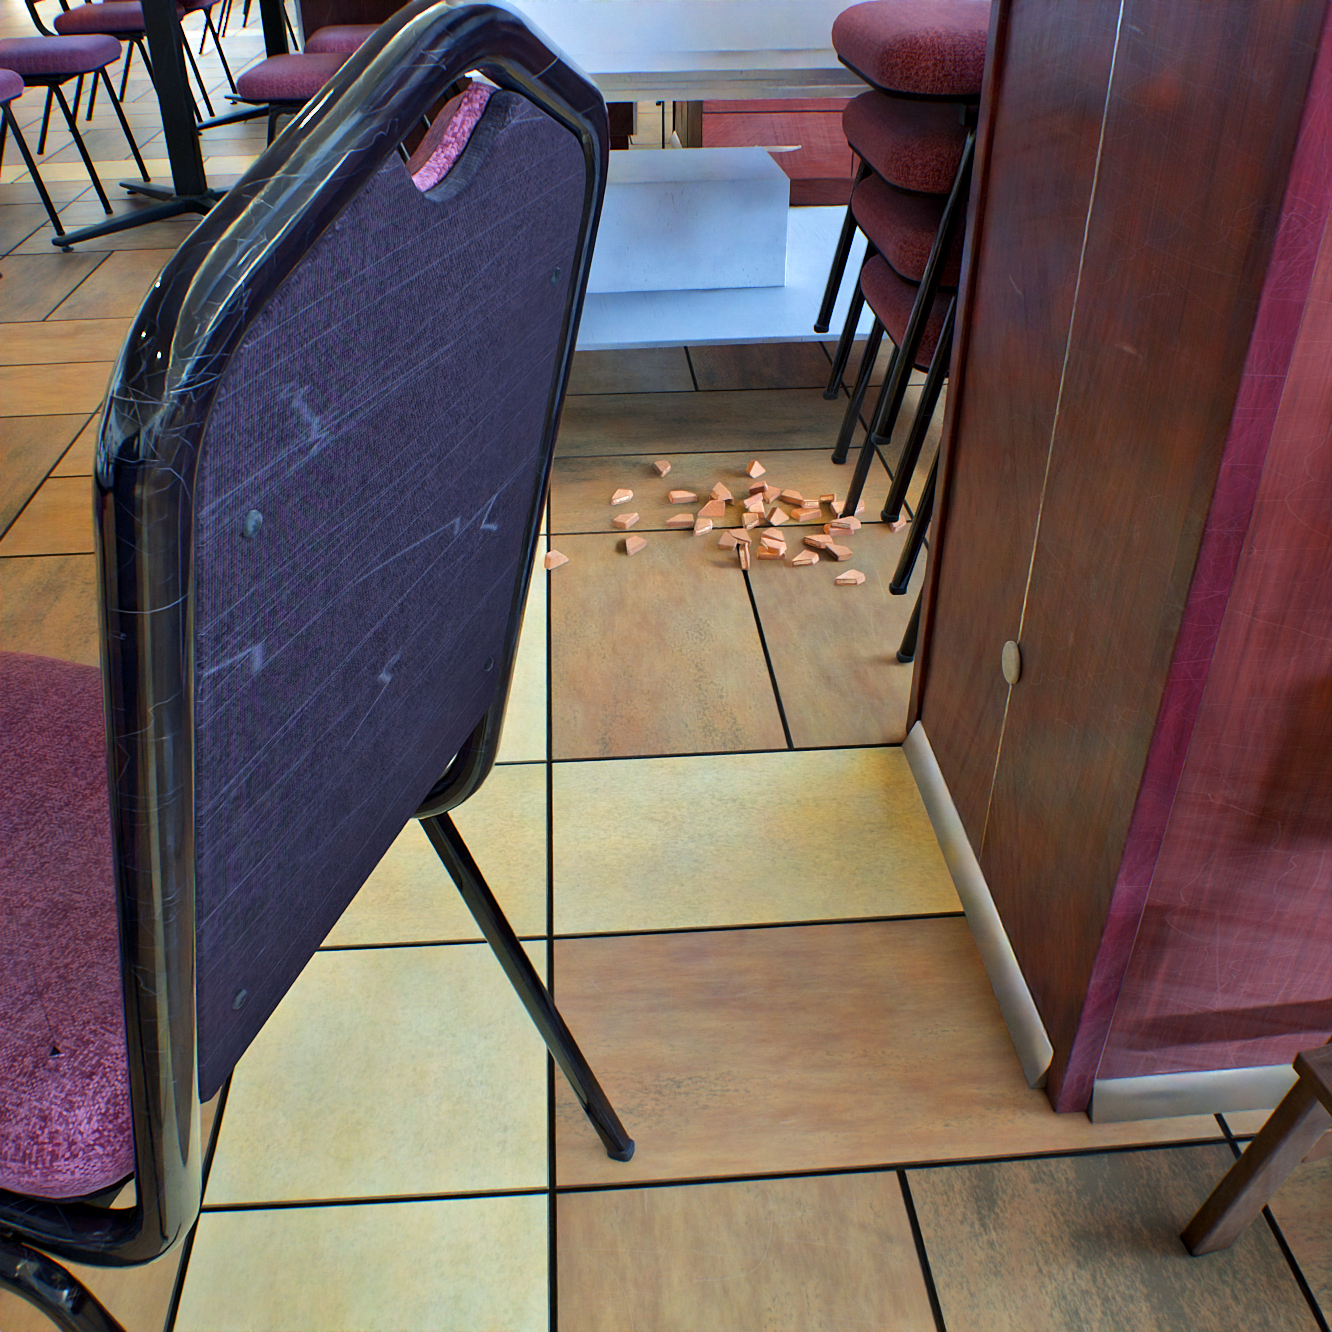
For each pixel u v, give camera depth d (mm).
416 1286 1038
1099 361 1021
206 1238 1072
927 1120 1171
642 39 1905
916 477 2310
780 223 2415
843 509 2152
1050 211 1107
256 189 374
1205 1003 1116
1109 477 1013
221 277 357
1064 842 1145
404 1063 1228
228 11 7257
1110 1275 1041
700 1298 1029
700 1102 1190
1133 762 973
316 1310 1020
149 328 351
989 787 1355
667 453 2401
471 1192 1112
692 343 2234
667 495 2251
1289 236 740
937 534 1485
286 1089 1202
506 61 485
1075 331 1067
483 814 1536
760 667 1798
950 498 1451
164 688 402
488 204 529
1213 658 912
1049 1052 1189
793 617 1909
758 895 1420
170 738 416
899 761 1619
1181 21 851
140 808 430
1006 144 1208
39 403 2634
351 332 448
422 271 488
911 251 1548
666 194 2364
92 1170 633
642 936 1368
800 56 1946
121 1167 645
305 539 472
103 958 700
